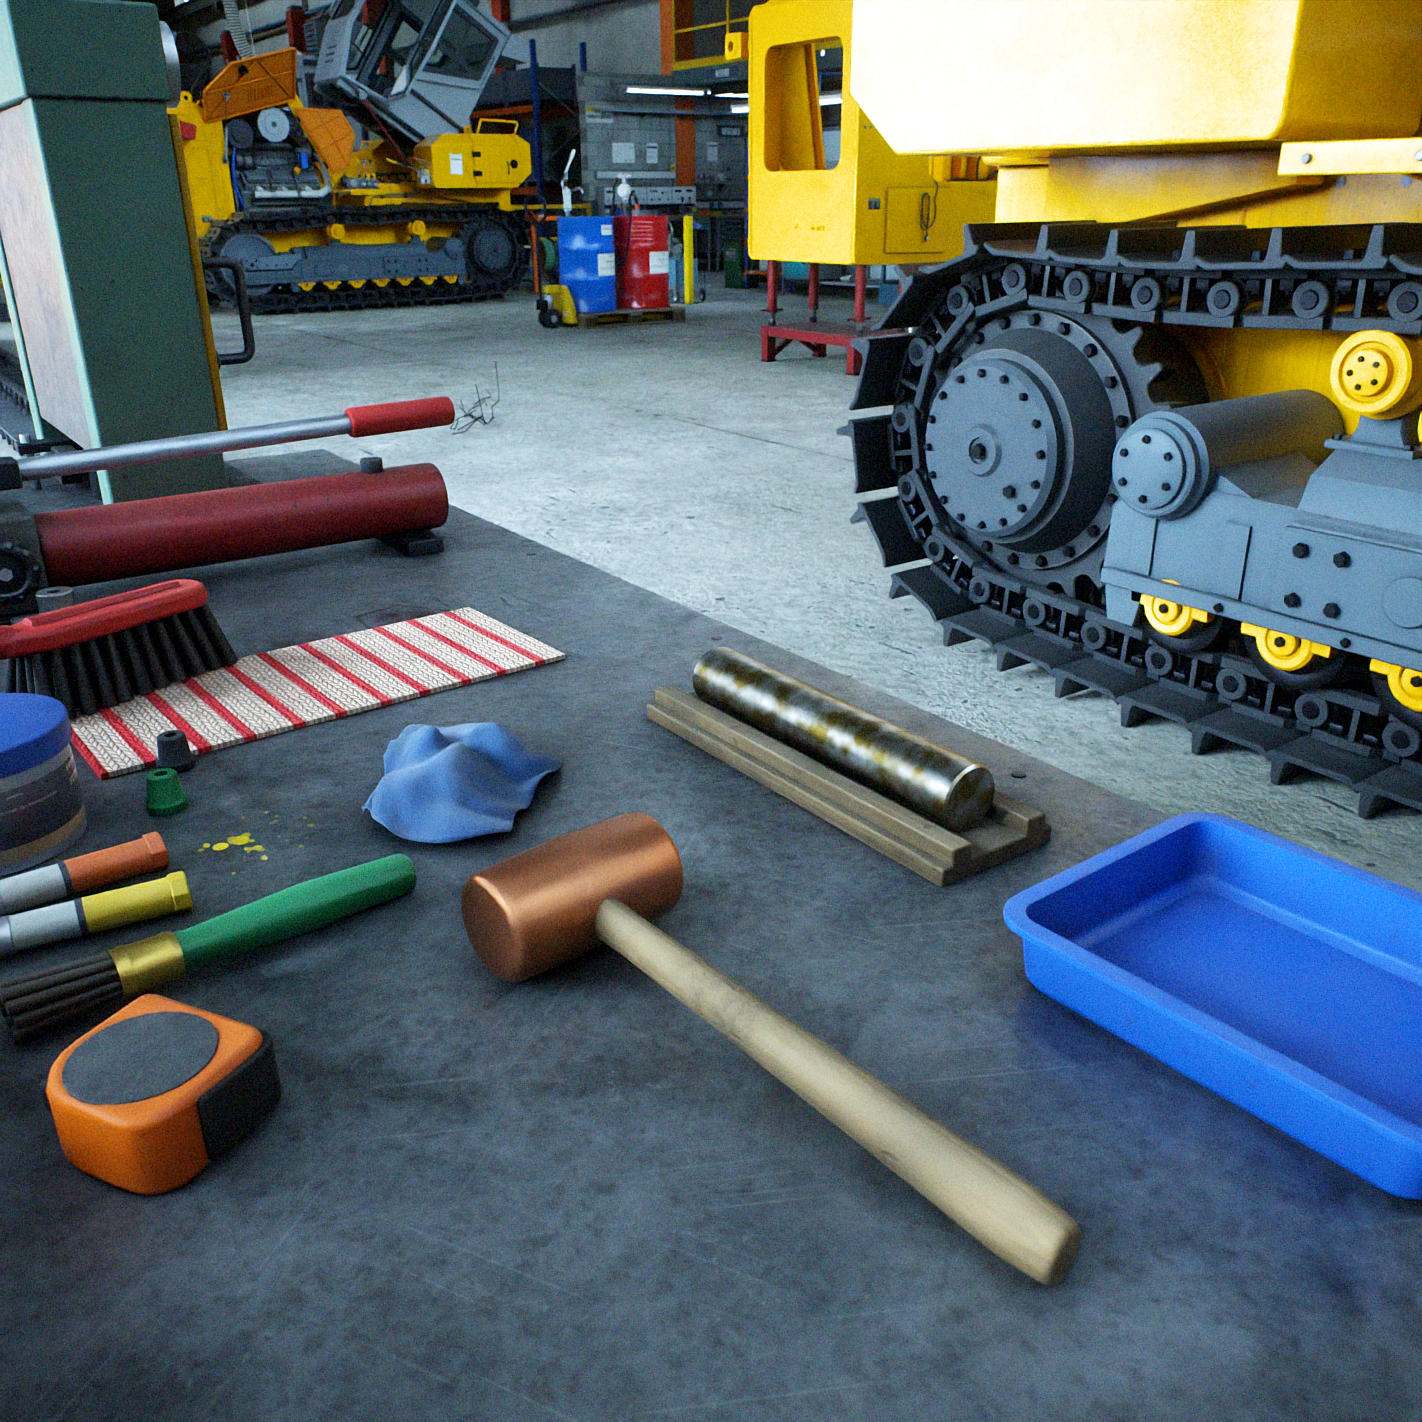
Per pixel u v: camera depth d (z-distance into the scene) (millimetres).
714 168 21132
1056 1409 390
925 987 598
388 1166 491
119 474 1282
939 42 3066
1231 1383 398
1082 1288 433
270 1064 510
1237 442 2838
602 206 19965
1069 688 3236
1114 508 3031
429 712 922
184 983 606
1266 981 593
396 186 15058
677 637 1072
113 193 1201
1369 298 2518
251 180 14260
